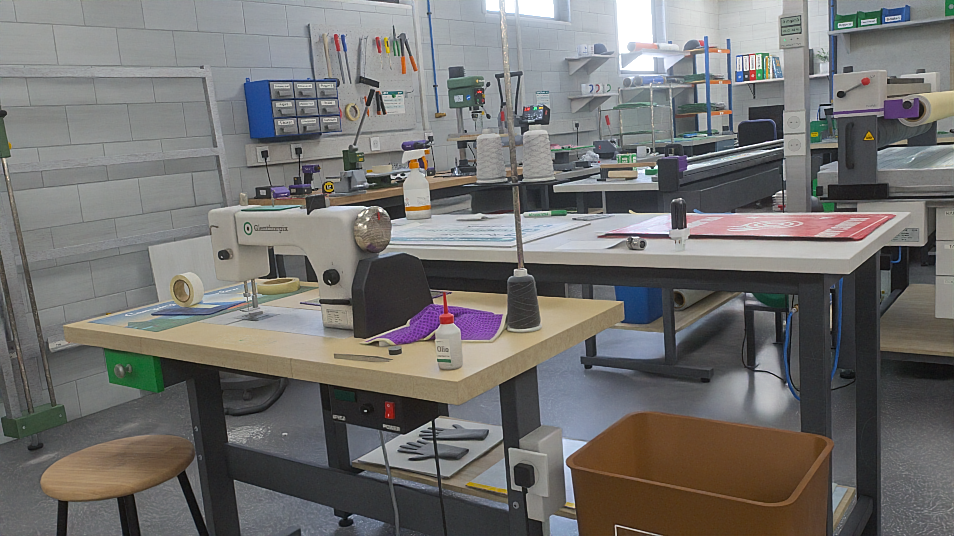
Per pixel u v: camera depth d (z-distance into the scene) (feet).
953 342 11.339
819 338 5.401
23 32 11.998
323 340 5.423
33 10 12.102
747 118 34.348
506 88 5.750
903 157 12.554
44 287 12.349
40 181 12.256
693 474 5.375
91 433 12.069
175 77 13.605
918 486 8.397
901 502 8.097
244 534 8.541
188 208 14.291
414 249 7.027
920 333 11.887
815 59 32.431
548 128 23.411
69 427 12.421
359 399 4.905
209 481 7.349
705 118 33.445
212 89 14.112
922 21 19.669
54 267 12.460
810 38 32.402
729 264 5.459
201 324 6.228
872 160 10.631
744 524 4.200
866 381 6.858
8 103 11.861
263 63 15.495
